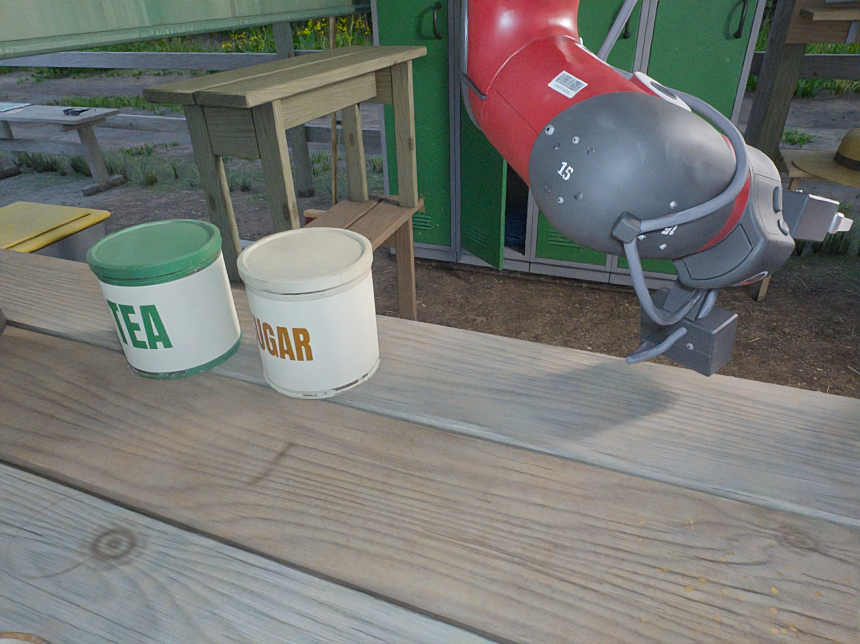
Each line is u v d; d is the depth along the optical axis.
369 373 0.496
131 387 0.497
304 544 0.352
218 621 0.311
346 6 1.961
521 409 0.454
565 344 1.860
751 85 4.997
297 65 1.297
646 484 0.384
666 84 1.727
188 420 0.457
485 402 0.463
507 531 0.355
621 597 0.315
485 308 2.081
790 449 0.407
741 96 1.672
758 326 1.915
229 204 1.249
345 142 1.721
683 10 1.622
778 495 0.372
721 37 1.620
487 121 0.380
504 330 1.947
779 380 1.661
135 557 0.348
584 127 0.308
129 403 0.478
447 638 0.299
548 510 0.368
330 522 0.365
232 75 1.186
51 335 0.587
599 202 0.303
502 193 1.927
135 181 3.612
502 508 0.370
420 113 2.057
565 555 0.339
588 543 0.345
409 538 0.353
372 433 0.436
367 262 0.451
